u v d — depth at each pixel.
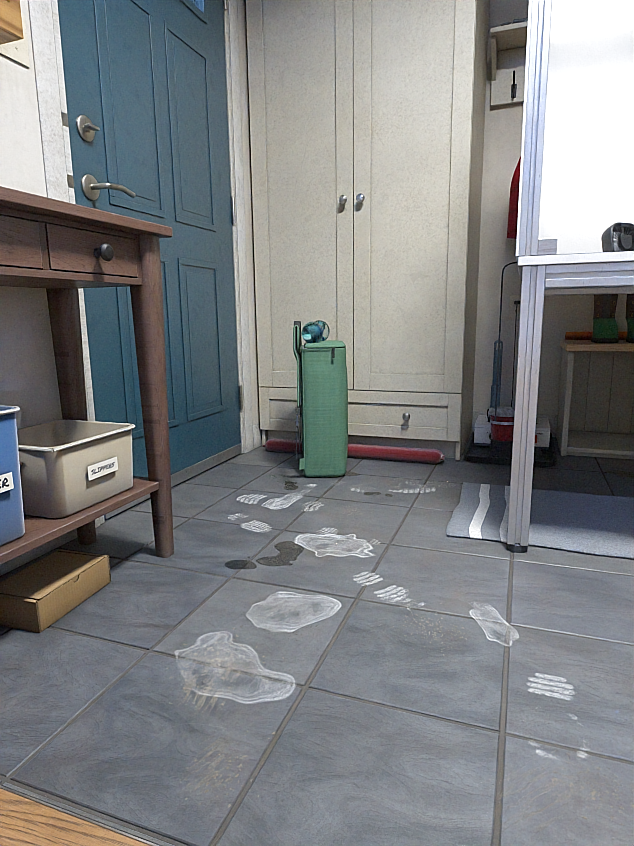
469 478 2.035
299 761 0.751
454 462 2.259
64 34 1.412
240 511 1.725
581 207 1.766
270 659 0.976
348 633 1.053
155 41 1.749
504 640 1.023
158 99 1.772
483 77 2.373
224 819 0.666
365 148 2.174
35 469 1.095
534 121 1.207
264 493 1.898
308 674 0.934
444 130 2.070
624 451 2.252
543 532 1.508
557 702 0.857
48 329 1.413
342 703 0.863
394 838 0.638
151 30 1.721
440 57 2.029
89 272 1.102
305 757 0.758
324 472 2.057
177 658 0.987
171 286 1.900
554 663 0.953
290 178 2.309
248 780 0.724
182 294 1.956
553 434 2.693
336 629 1.068
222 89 2.137
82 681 0.925
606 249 1.460
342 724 0.818
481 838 0.636
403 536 1.511
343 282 2.304
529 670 0.935
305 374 1.988
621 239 1.452
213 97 2.081
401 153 2.138
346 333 2.341
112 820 0.668
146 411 1.325
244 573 1.306
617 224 1.453
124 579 1.286
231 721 0.827
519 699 0.865
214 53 2.070
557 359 2.632
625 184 1.712
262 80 2.265
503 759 0.752
